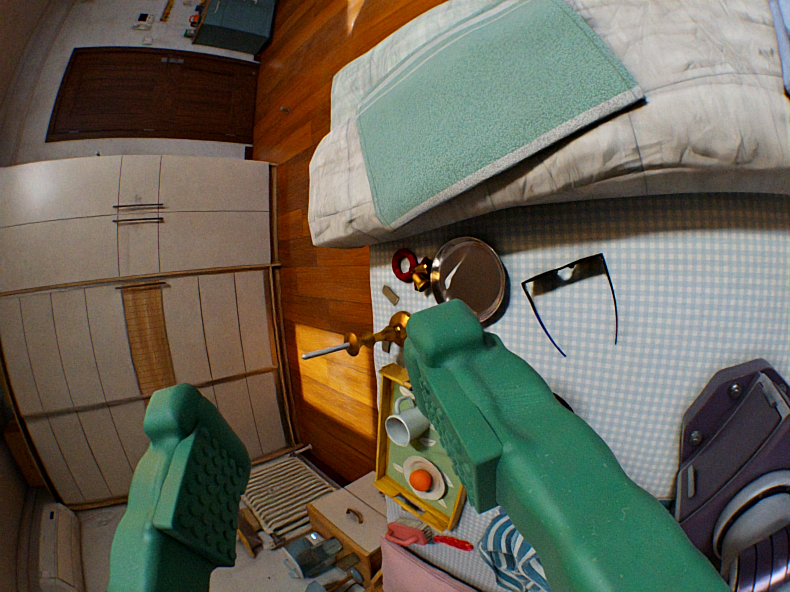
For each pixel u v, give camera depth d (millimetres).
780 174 135
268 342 2287
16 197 829
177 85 2022
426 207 475
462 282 610
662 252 349
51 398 1048
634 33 221
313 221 724
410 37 523
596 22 256
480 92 393
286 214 2208
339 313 1837
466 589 600
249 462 76
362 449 1846
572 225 450
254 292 2200
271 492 1684
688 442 278
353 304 1733
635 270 383
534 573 354
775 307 203
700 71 169
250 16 2074
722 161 190
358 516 1213
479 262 579
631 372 390
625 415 396
